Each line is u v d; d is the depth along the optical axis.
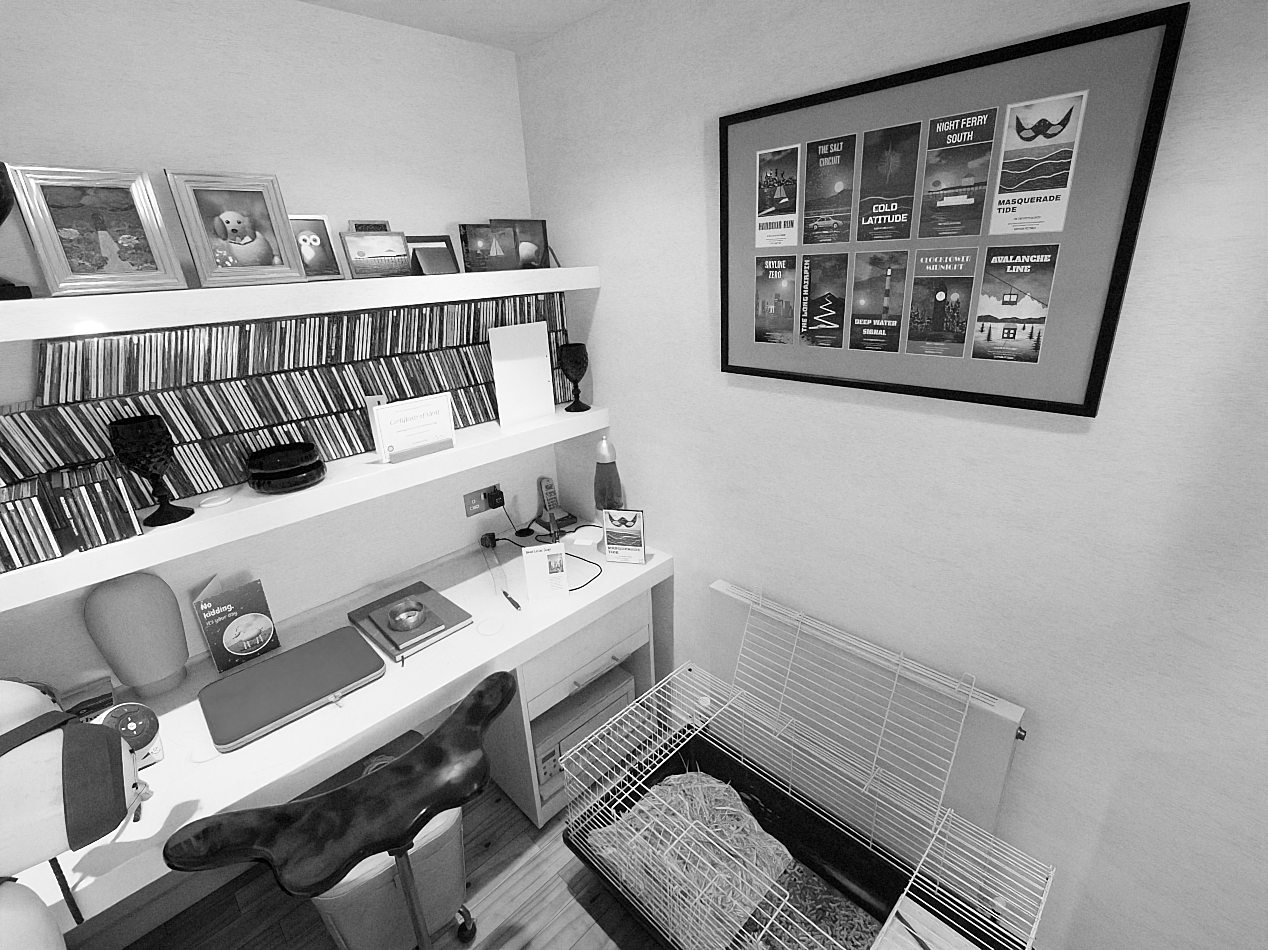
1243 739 0.986
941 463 1.218
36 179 1.009
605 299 1.806
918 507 1.279
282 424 1.425
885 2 1.063
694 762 1.922
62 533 1.162
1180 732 1.047
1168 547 0.988
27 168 1.003
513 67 1.799
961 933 1.363
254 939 1.547
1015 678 1.231
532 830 1.811
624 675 2.044
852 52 1.125
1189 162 0.848
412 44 1.583
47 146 1.153
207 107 1.311
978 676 1.287
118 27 1.187
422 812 1.039
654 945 1.491
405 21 1.533
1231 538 0.927
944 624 1.310
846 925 1.499
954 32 1.003
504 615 1.632
